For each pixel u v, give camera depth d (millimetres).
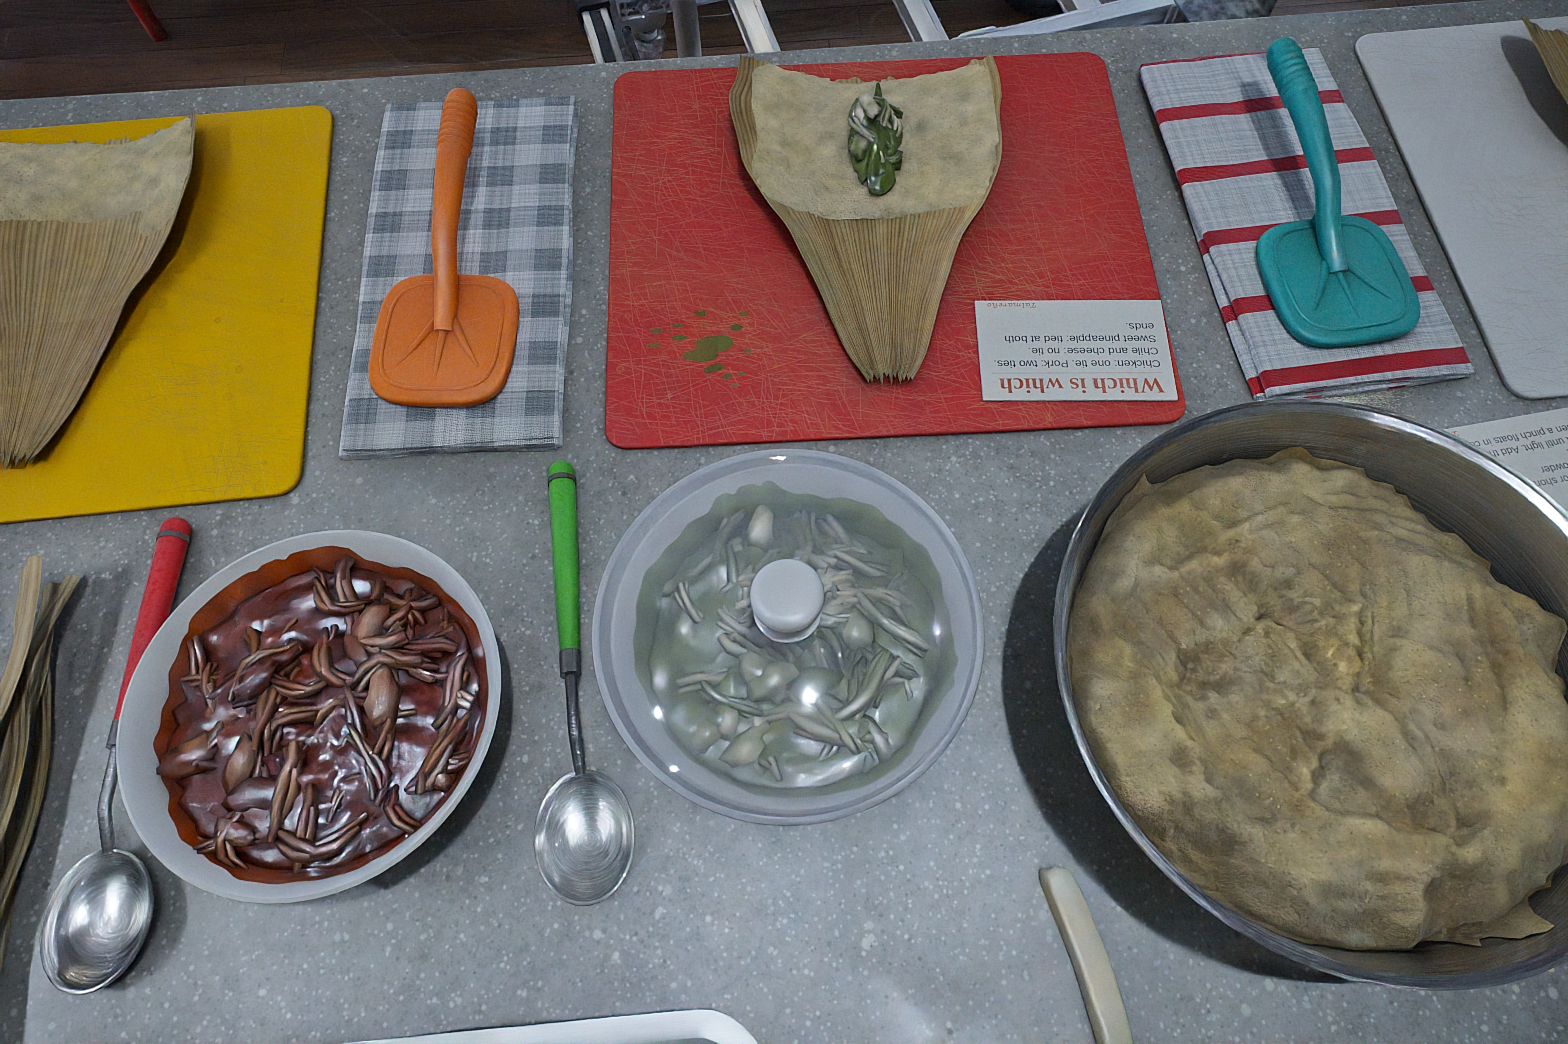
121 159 581
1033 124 594
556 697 463
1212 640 410
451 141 524
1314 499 434
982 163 562
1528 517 408
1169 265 558
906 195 568
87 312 545
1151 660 406
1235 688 402
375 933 423
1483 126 590
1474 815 376
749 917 424
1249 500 430
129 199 568
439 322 517
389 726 407
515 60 1913
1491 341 532
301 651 418
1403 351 521
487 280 533
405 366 512
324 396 528
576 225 572
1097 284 548
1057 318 538
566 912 426
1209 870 379
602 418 522
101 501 500
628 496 503
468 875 432
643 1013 410
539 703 462
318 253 561
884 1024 408
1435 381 524
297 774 395
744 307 544
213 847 390
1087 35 628
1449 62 611
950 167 571
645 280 551
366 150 595
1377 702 394
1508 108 596
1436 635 402
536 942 421
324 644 419
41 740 453
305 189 579
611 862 430
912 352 525
